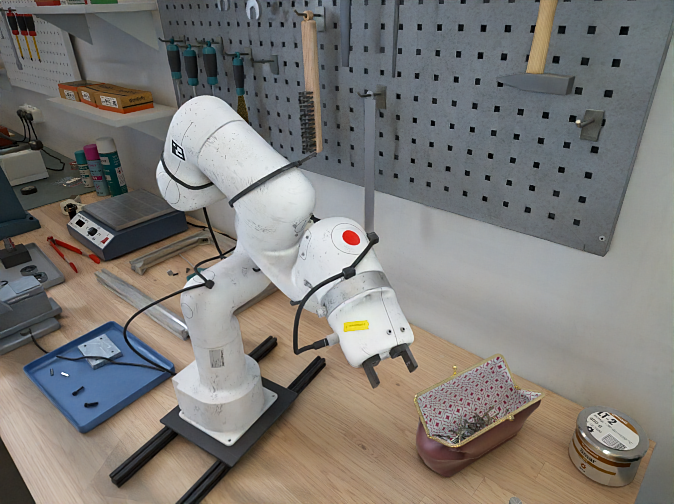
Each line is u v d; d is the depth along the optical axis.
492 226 0.855
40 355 1.015
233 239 1.466
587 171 0.662
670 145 0.622
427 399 0.742
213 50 1.098
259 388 0.799
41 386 0.903
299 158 1.083
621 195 0.644
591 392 0.847
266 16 0.979
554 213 0.719
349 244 0.474
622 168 0.630
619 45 0.580
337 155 0.994
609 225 0.670
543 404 0.854
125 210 1.476
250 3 0.934
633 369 0.776
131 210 1.474
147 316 1.130
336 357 0.982
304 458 0.768
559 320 0.835
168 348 1.023
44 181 2.029
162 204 1.511
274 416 0.814
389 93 0.842
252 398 0.780
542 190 0.718
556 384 0.892
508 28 0.682
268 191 0.486
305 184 0.499
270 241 0.521
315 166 1.055
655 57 0.560
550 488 0.709
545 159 0.696
